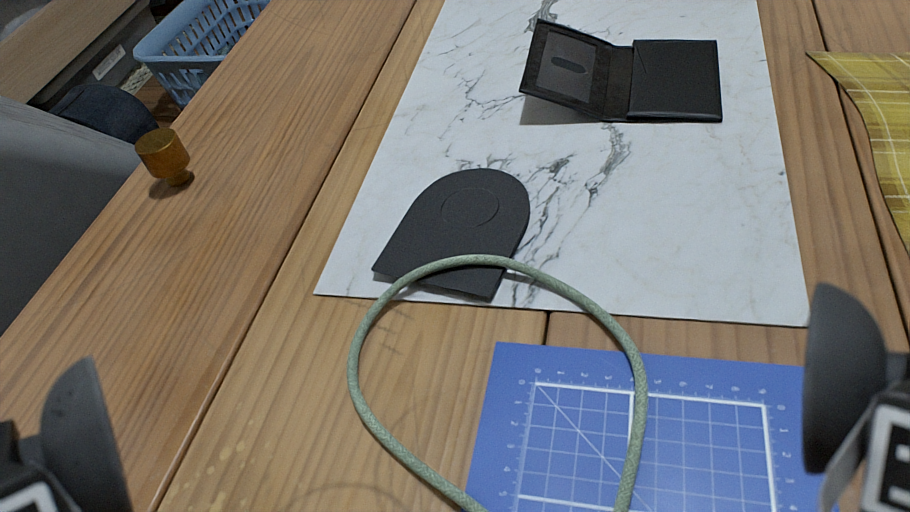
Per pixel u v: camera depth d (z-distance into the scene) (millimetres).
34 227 509
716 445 250
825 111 374
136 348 339
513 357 292
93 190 539
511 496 250
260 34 562
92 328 355
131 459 294
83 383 130
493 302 318
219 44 2029
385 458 274
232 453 288
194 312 350
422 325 318
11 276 506
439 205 363
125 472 290
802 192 335
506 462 260
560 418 268
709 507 235
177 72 1718
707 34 444
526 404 275
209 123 478
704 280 306
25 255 510
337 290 341
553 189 365
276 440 288
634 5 486
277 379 311
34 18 1724
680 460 248
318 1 588
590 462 254
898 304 286
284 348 323
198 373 321
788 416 253
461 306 322
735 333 286
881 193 326
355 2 573
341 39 531
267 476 277
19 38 1682
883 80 379
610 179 363
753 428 252
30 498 108
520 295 318
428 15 534
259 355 322
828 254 306
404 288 334
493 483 255
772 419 253
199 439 295
